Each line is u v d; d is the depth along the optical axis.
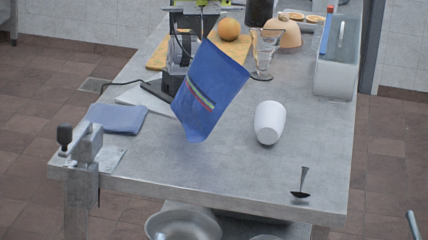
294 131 2.178
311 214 1.830
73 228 1.998
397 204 3.672
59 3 4.952
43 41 5.061
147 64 2.486
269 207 1.842
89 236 3.240
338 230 3.437
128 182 1.884
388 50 4.692
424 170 3.995
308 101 2.366
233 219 3.039
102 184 1.899
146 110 2.188
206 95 2.017
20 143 3.895
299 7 3.190
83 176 1.838
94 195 1.877
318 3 3.264
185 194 1.868
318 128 2.207
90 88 4.554
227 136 2.118
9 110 4.211
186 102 2.080
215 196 1.856
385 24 4.634
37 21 5.027
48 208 3.397
